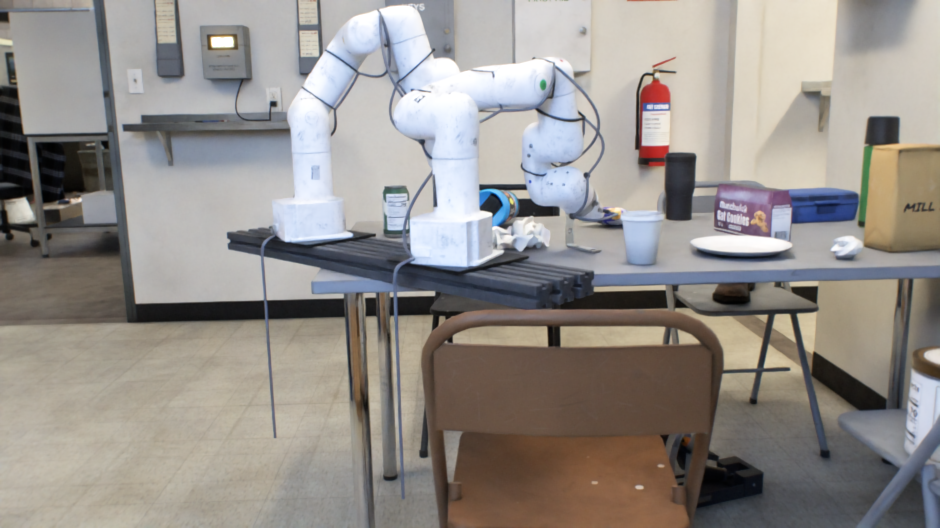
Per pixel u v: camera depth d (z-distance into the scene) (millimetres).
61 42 5787
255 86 3916
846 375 2847
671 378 1040
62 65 5817
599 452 1396
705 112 4005
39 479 2364
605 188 4064
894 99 2507
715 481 2253
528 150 1607
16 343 3787
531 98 1469
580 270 1313
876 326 2646
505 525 1159
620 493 1247
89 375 3300
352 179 4018
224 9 3842
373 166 4008
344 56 1728
